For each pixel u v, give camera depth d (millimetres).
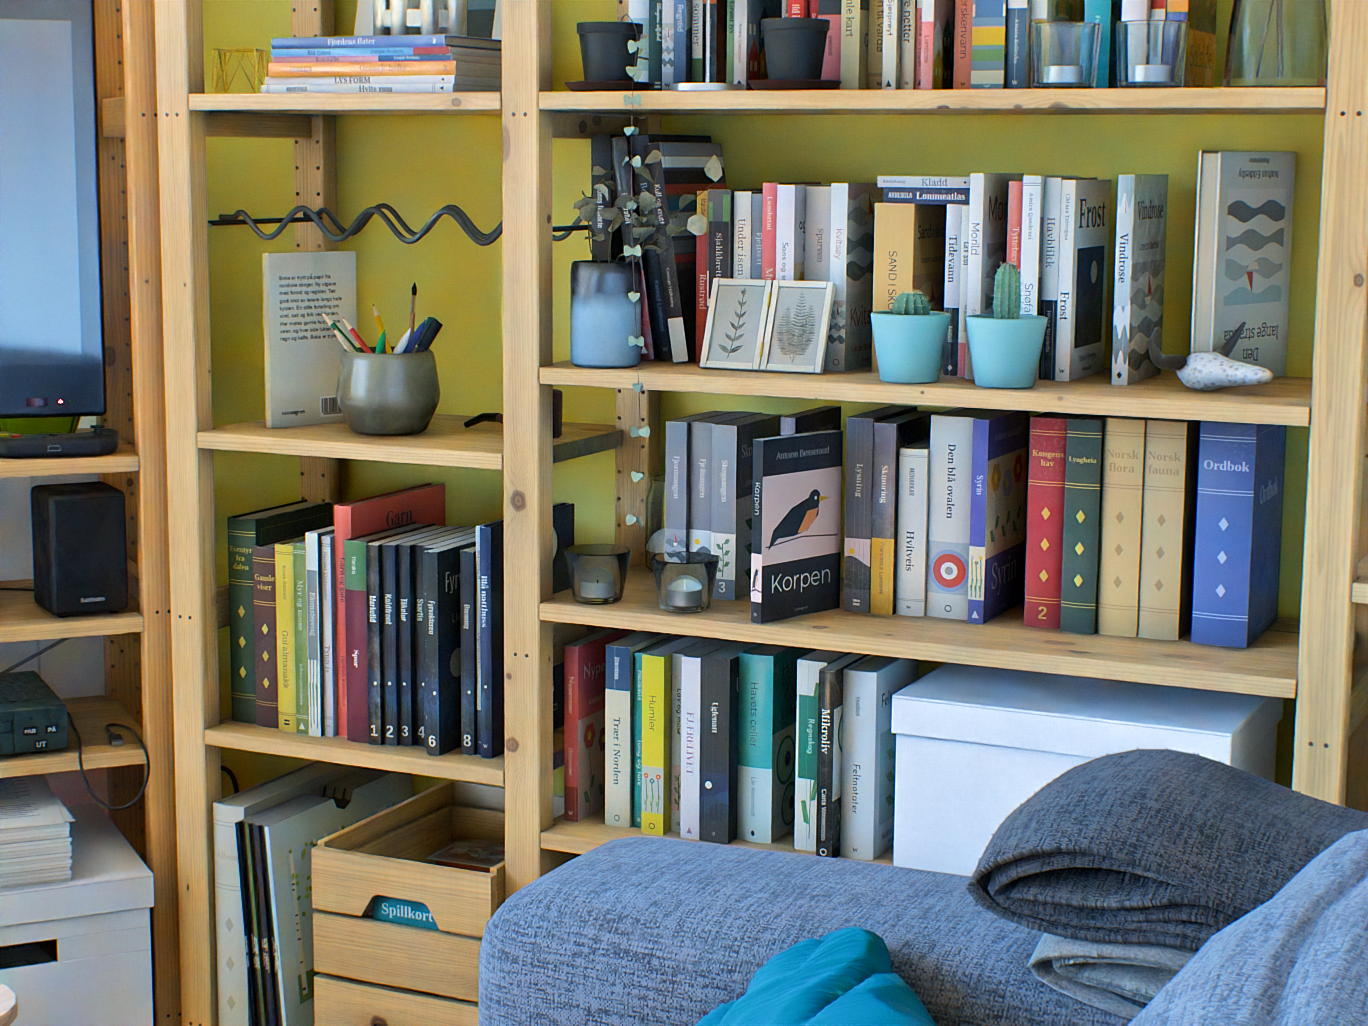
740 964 1741
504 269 2443
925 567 2419
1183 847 1608
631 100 2333
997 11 2294
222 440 2631
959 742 2318
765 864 1899
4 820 2666
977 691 2356
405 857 2775
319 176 2841
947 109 2248
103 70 2860
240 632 2718
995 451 2382
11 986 2657
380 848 2722
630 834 2515
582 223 2751
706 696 2467
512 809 2530
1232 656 2241
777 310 2406
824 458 2422
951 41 2360
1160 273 2385
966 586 2404
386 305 2885
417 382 2606
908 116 2559
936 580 2416
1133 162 2458
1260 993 1147
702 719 2473
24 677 2841
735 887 1835
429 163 2830
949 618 2415
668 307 2492
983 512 2369
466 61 2485
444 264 2841
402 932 2584
